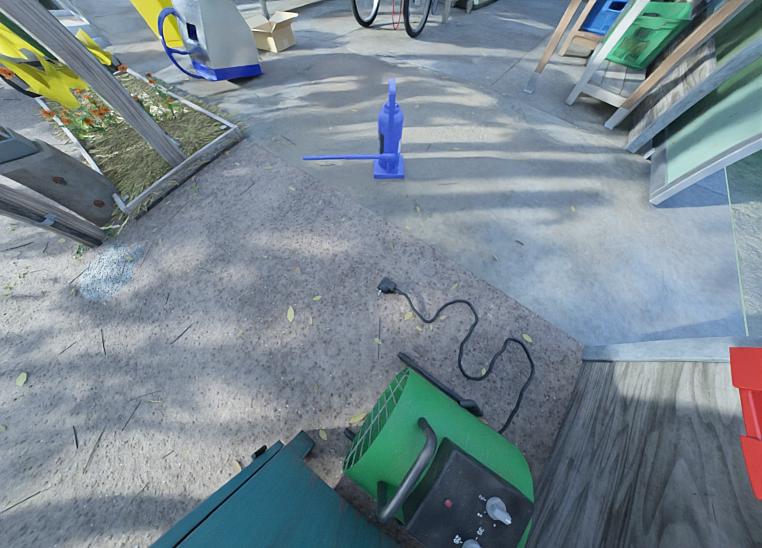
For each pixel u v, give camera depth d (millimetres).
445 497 189
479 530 175
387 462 228
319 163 812
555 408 466
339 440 448
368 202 727
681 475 233
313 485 321
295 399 482
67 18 1256
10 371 484
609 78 931
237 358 518
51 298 577
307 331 549
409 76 1127
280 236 670
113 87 493
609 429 344
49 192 555
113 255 647
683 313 555
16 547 356
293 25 1609
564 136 912
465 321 559
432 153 835
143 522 363
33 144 529
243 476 249
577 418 421
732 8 609
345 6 1852
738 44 691
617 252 647
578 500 310
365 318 562
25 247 665
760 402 117
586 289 594
